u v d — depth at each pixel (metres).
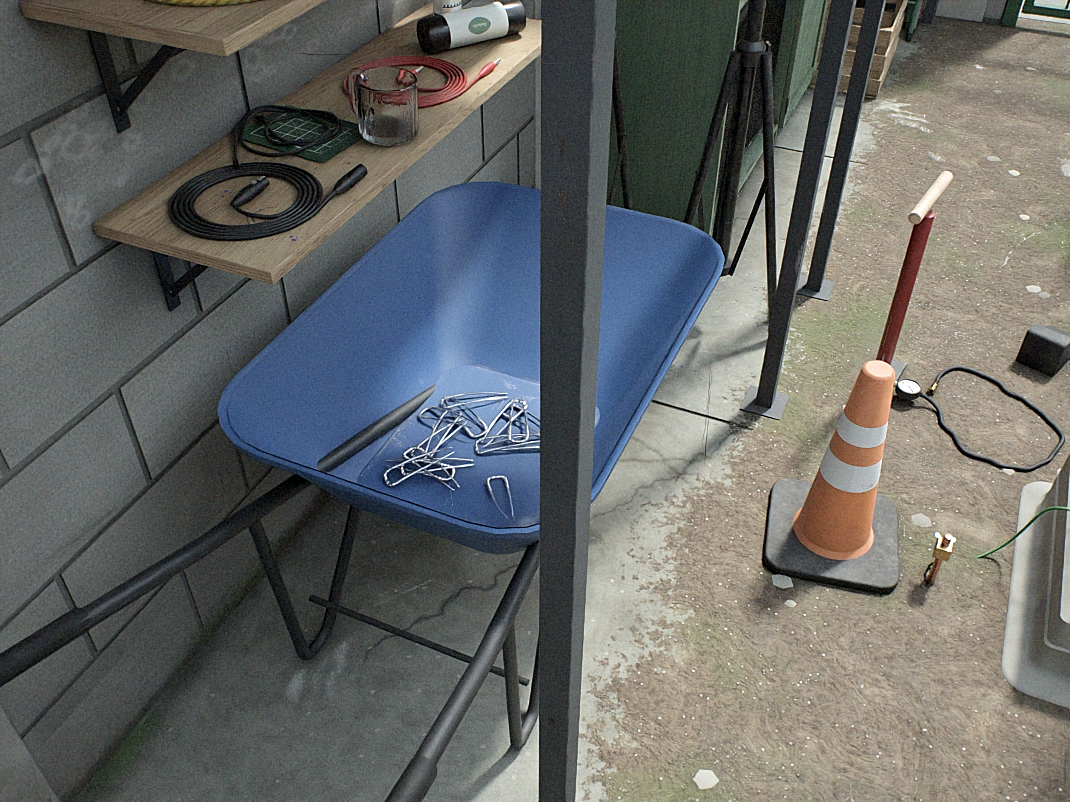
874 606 1.995
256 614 1.980
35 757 1.568
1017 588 2.018
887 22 4.078
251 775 1.721
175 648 1.837
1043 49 4.191
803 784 1.709
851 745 1.764
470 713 1.813
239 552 1.948
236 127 1.581
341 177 1.475
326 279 1.968
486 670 1.332
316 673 1.877
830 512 2.012
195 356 1.661
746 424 2.405
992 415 2.432
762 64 2.241
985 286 2.854
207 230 1.353
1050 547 2.012
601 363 1.937
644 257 1.953
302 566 2.073
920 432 2.386
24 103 1.229
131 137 1.401
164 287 1.540
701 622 1.963
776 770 1.729
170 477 1.687
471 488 1.740
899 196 3.247
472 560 2.085
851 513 1.998
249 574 2.004
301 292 1.900
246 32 1.118
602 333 1.948
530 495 1.727
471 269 2.038
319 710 1.817
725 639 1.933
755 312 2.758
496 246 2.042
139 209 1.404
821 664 1.892
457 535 1.522
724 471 2.285
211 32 1.104
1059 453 2.331
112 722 1.724
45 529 1.455
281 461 1.449
